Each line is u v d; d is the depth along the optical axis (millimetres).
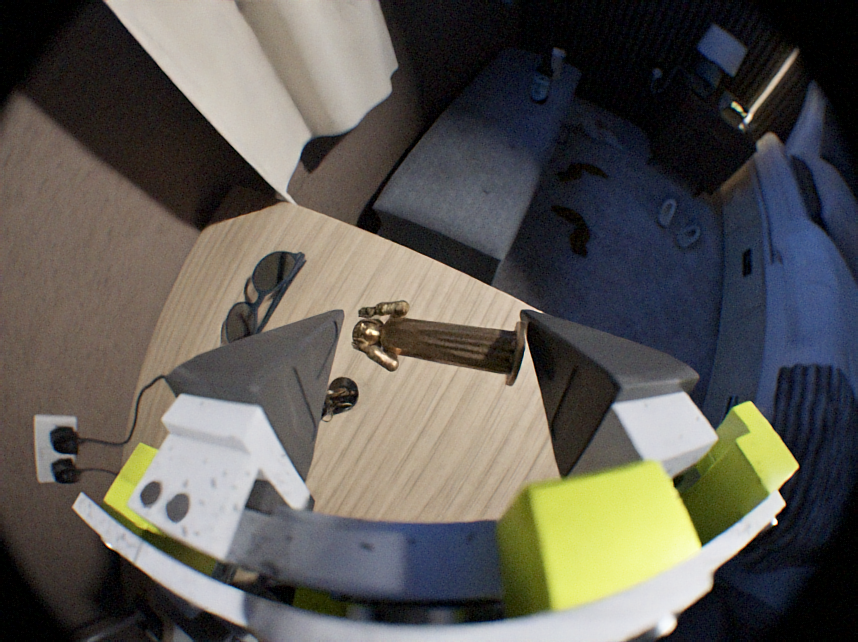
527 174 633
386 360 92
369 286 291
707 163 738
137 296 295
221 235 341
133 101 147
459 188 641
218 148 313
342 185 655
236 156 352
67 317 180
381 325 101
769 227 528
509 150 657
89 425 236
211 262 334
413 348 94
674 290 928
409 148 838
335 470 257
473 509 234
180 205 306
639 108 1004
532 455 237
